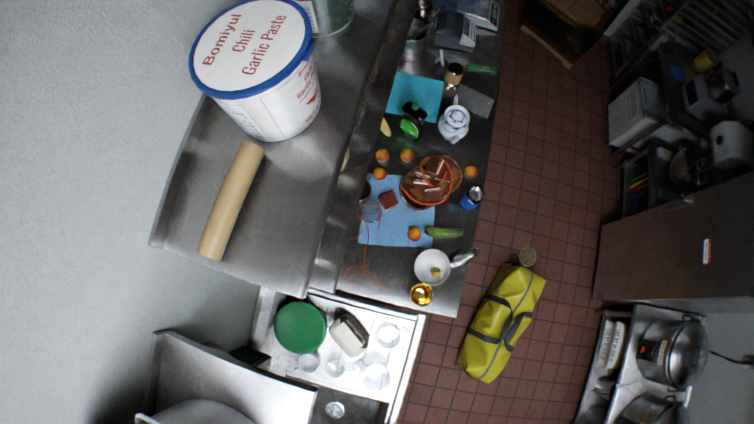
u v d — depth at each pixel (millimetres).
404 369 1359
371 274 1459
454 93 1645
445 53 1697
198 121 572
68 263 328
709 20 1500
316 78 530
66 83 266
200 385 567
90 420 358
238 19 430
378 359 1385
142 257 506
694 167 1790
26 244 251
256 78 406
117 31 318
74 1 230
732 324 1391
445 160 1552
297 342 1217
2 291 215
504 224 2419
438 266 1460
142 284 514
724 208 1093
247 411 560
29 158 240
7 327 219
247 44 419
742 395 1101
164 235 546
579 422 1943
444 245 1489
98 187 371
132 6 324
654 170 1945
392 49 1067
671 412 1272
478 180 1552
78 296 351
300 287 538
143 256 509
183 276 660
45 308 286
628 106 2201
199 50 418
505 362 1935
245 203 564
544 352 2225
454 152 1578
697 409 1418
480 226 2414
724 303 1109
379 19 650
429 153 1575
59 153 286
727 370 1300
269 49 416
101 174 372
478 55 1701
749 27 1360
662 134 2034
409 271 1464
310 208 564
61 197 303
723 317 1492
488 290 2256
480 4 1681
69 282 332
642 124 2042
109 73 333
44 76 230
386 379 1367
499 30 1747
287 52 415
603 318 2129
